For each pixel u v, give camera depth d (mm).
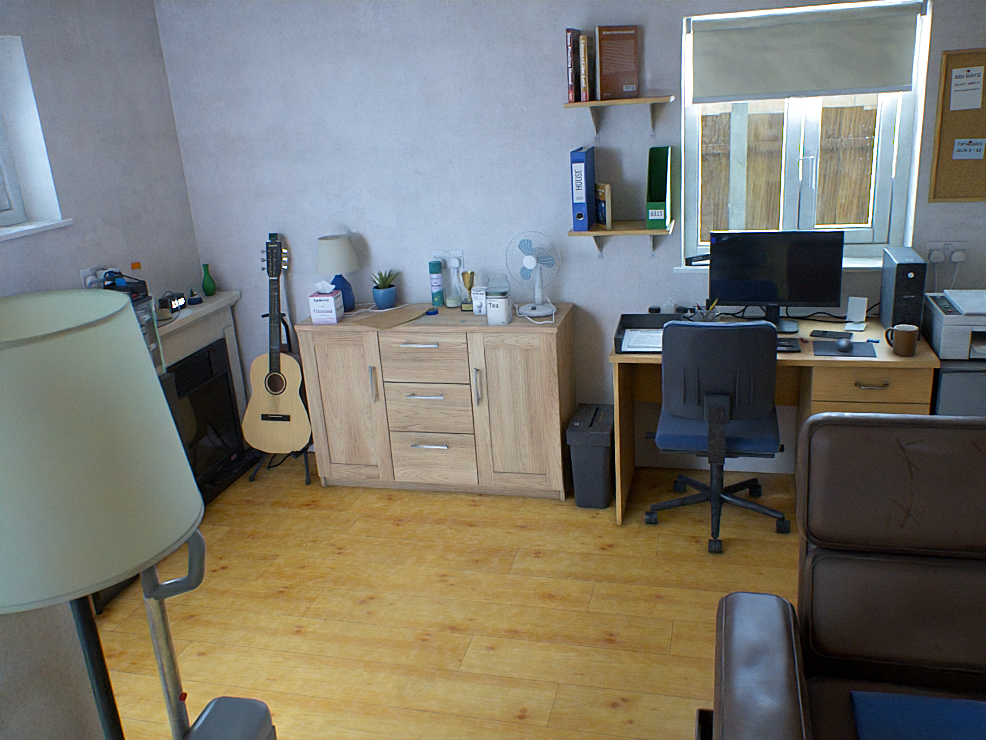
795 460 3772
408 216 3904
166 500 964
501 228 3813
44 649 1359
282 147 3948
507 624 2917
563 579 3156
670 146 3522
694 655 2700
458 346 3602
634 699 2528
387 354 3698
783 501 3609
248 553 3487
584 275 3788
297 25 3745
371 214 3945
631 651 2738
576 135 3601
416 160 3809
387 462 3877
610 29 3280
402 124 3772
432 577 3227
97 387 888
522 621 2928
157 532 947
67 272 3400
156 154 3915
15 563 860
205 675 2763
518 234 3587
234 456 4261
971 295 3200
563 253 3780
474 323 3595
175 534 972
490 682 2641
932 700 1732
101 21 3557
